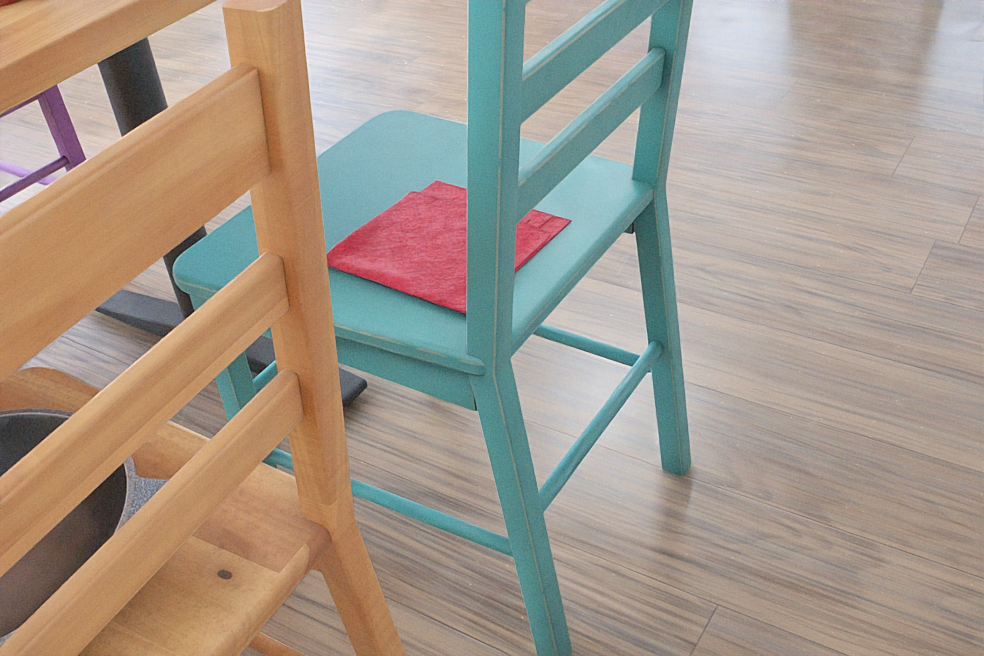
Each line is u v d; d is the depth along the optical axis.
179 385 0.585
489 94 0.772
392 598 1.310
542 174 0.910
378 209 1.183
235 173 0.564
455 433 1.539
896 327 1.638
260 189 0.610
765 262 1.809
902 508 1.347
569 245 1.090
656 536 1.351
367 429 1.563
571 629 1.249
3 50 0.901
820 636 1.207
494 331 0.925
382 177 1.241
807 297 1.720
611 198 1.156
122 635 0.742
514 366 1.648
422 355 0.988
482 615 1.277
